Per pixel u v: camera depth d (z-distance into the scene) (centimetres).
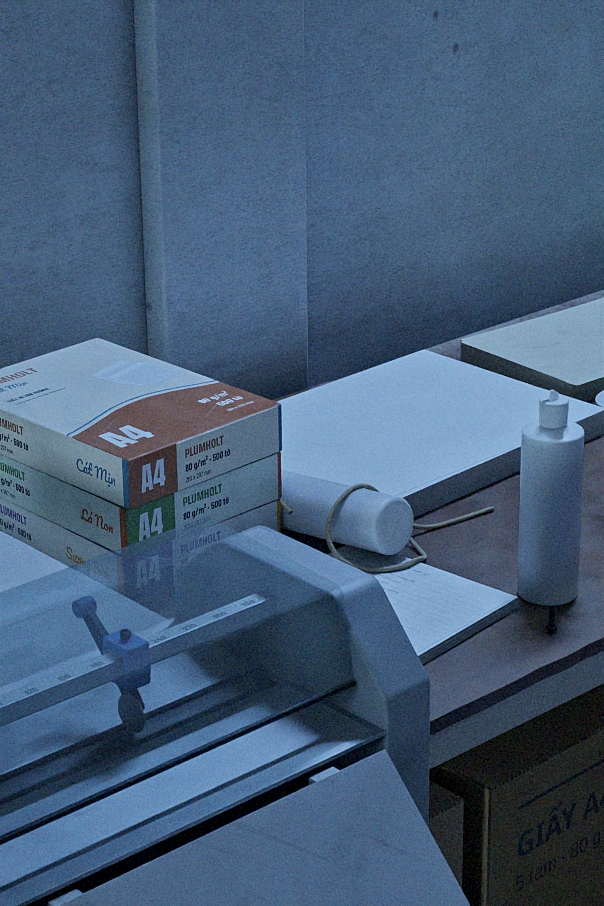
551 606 226.4
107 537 226.8
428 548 239.4
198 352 273.7
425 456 254.6
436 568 231.9
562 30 307.7
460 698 209.0
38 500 234.3
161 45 256.5
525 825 248.6
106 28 255.5
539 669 214.4
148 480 223.6
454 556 237.5
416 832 169.0
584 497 251.3
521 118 307.1
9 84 248.8
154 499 225.0
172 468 225.6
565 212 319.0
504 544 240.1
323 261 289.3
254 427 232.6
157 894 156.2
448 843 240.5
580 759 252.6
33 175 254.5
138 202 265.9
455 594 226.3
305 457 254.7
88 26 253.8
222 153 267.3
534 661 215.6
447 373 279.0
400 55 288.2
